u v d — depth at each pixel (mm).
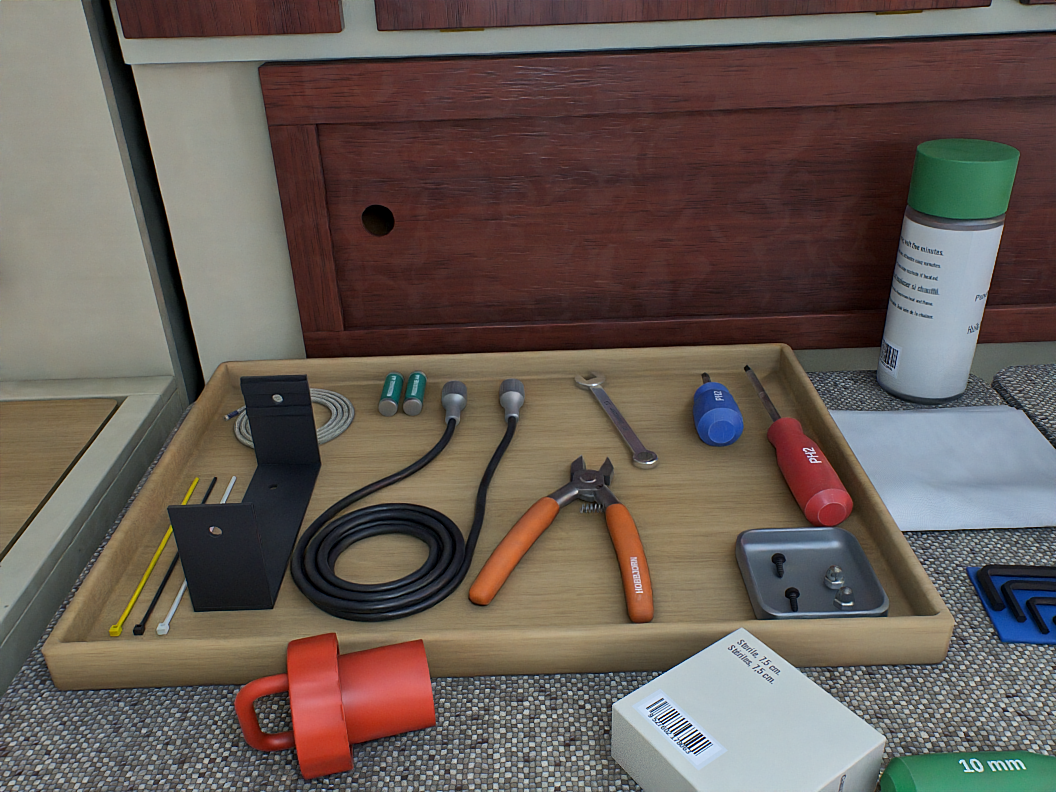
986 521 576
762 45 686
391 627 511
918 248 672
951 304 676
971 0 654
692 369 762
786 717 414
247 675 483
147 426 749
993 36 680
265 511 606
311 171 711
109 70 1068
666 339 783
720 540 569
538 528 568
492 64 674
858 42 681
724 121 705
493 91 683
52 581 597
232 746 454
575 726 457
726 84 683
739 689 429
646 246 753
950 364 700
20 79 689
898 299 701
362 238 747
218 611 527
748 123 706
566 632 473
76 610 502
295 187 717
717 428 650
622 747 427
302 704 404
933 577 545
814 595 518
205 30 659
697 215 740
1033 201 738
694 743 403
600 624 508
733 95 686
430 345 784
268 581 519
